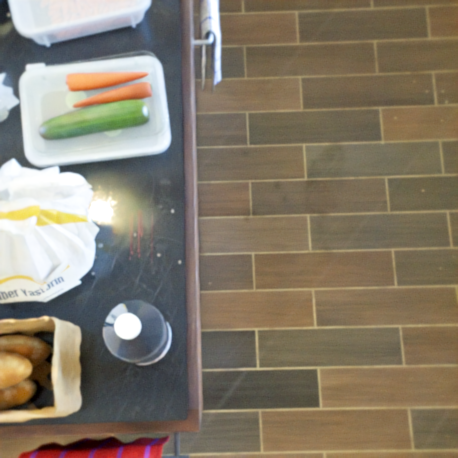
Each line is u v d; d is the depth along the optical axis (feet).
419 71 7.206
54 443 4.505
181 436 6.331
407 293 6.643
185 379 3.501
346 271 6.698
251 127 7.067
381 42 7.289
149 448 3.860
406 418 6.364
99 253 3.662
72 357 3.359
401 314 6.595
